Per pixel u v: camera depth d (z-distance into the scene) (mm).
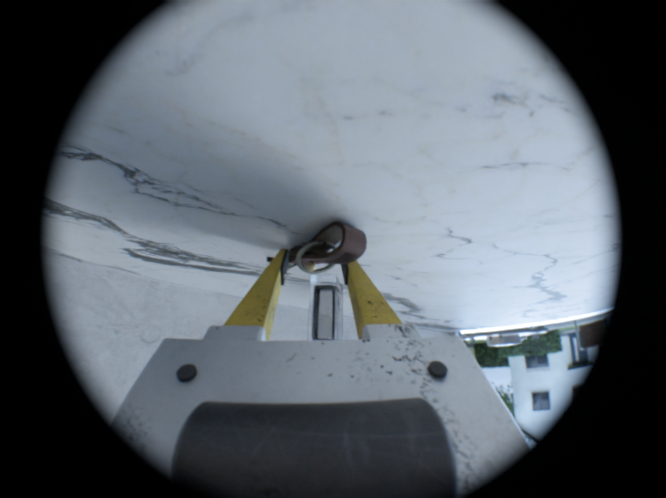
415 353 84
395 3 55
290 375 75
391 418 51
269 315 124
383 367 78
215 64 71
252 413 51
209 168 116
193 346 83
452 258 213
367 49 67
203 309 357
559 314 549
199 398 65
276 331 431
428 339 90
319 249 183
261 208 147
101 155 105
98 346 254
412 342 89
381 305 127
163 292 326
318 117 89
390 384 72
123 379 261
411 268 239
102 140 96
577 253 198
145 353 288
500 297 354
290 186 127
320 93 81
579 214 140
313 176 120
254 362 78
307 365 78
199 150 105
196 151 105
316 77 75
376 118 89
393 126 92
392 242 186
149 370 71
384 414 52
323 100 83
